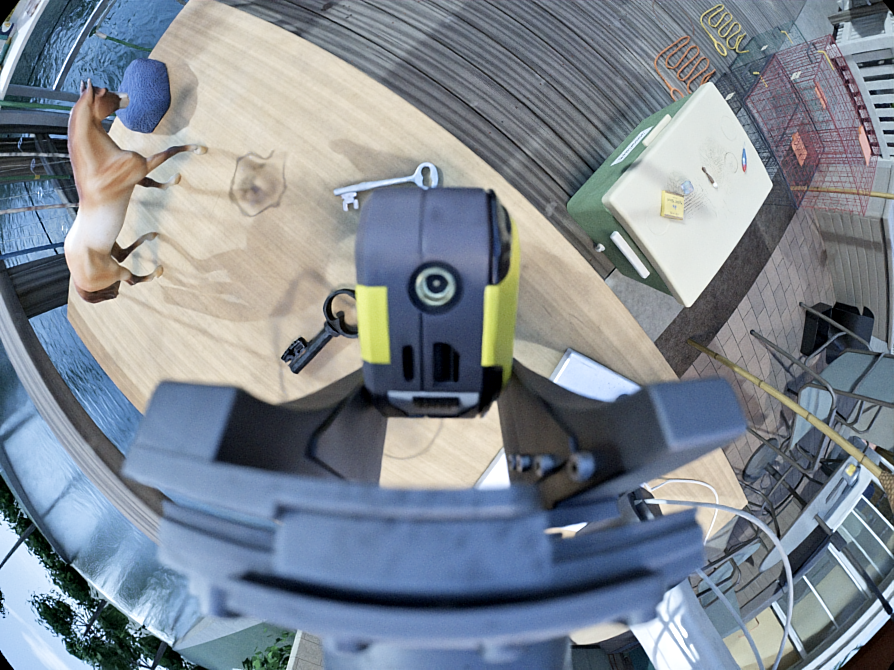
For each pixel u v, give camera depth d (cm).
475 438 32.3
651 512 19.7
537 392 8.8
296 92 20.4
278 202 23.9
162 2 75.5
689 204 64.9
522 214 24.8
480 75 86.3
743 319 117.9
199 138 20.9
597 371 28.3
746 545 91.6
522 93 88.6
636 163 64.0
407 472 34.0
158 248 24.5
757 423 143.1
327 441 6.7
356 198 24.2
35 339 19.5
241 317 27.5
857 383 55.0
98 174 11.1
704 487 38.0
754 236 103.2
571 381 28.6
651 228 67.7
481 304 8.3
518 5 74.0
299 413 5.5
